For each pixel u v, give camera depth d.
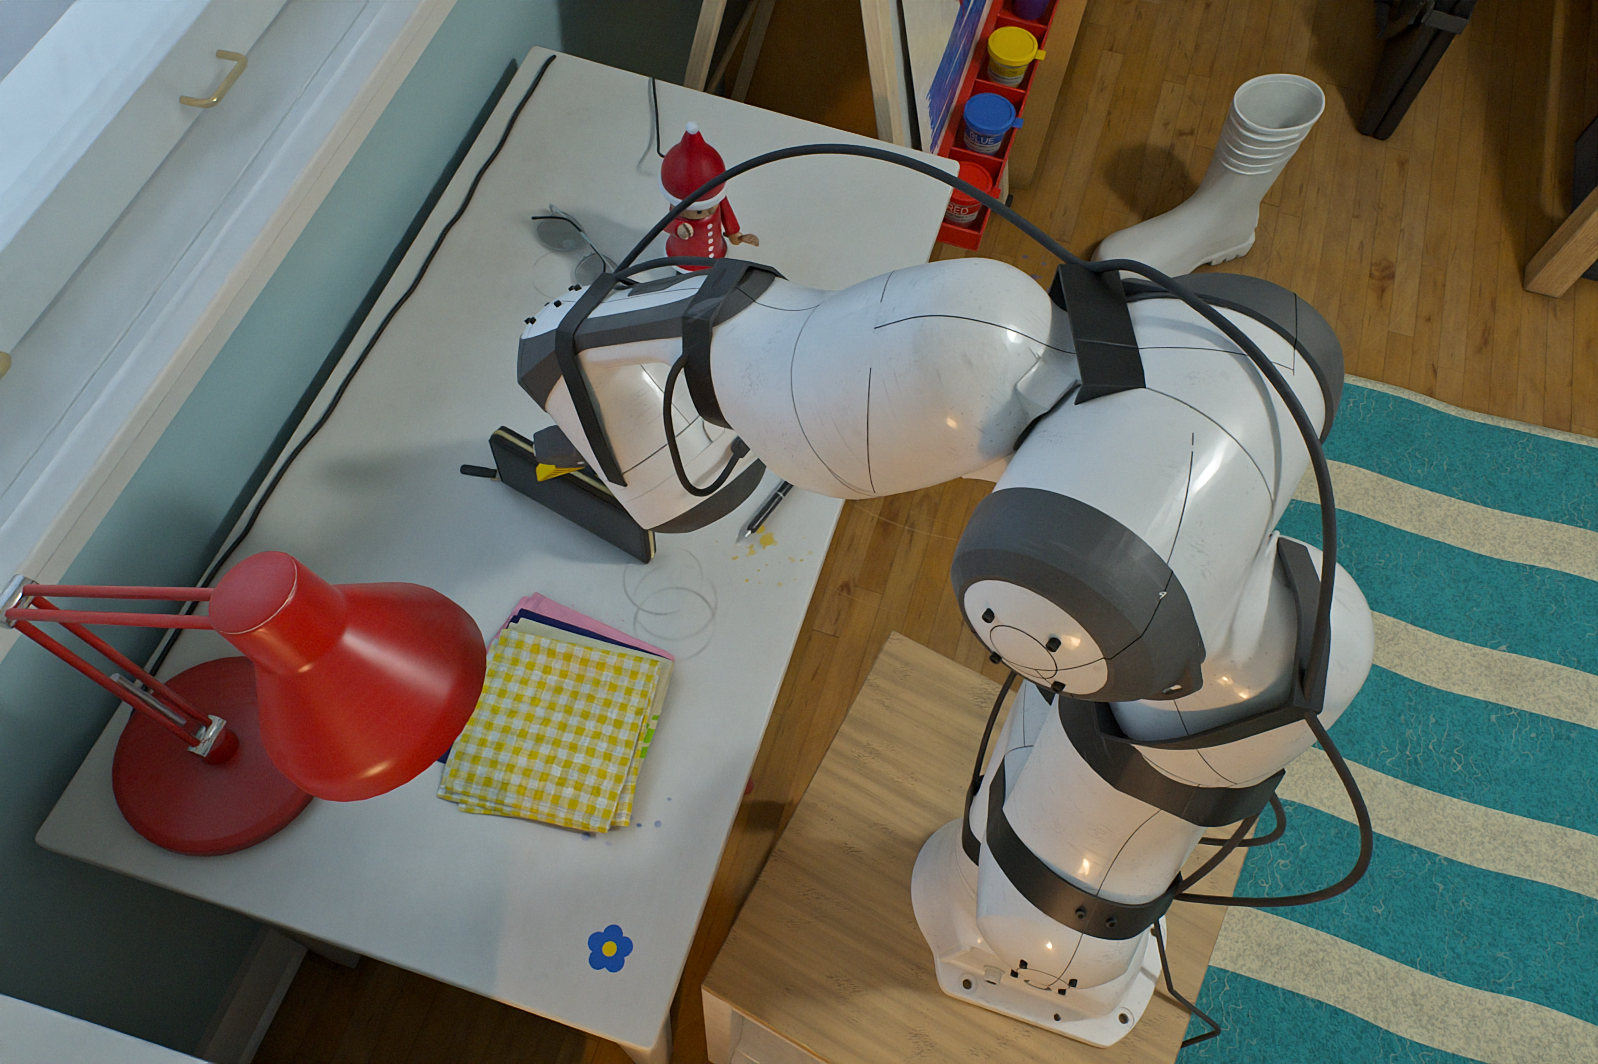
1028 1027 1.060
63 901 1.141
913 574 1.956
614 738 1.061
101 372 0.967
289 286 1.189
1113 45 2.560
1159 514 0.488
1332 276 2.291
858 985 1.069
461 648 0.717
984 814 0.908
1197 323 0.539
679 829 1.044
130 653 1.121
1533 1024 1.677
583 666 1.086
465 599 1.136
